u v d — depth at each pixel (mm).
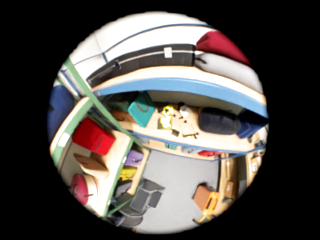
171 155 1353
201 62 199
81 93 432
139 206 511
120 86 220
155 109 898
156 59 263
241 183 264
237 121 375
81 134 348
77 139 315
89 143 419
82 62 295
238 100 110
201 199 524
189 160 1218
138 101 607
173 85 170
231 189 411
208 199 417
